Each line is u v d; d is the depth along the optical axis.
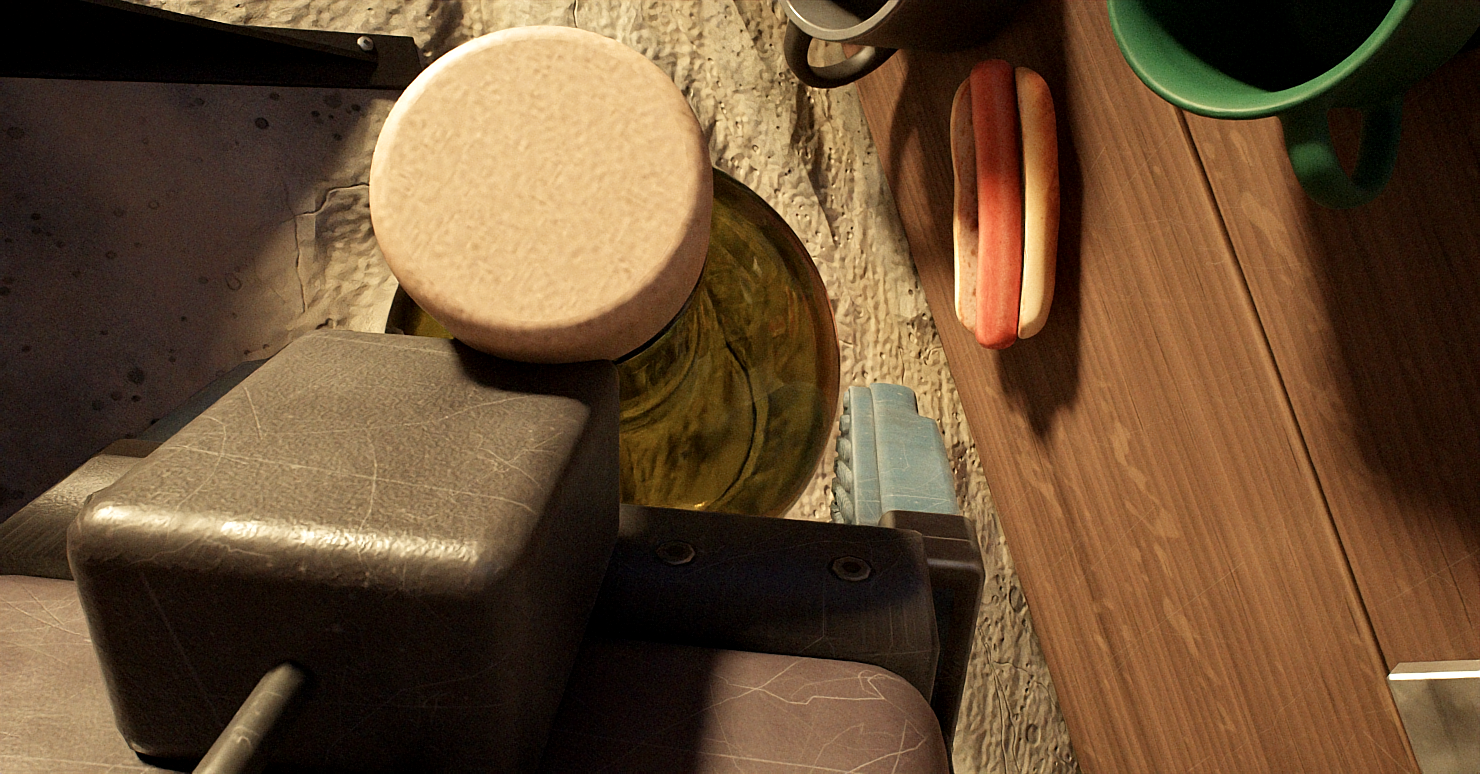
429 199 0.082
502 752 0.067
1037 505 0.481
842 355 0.467
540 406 0.081
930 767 0.077
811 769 0.074
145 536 0.063
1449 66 0.333
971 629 0.113
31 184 0.279
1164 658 0.442
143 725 0.069
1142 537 0.442
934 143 0.495
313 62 0.341
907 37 0.420
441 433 0.076
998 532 0.501
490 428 0.077
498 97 0.084
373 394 0.081
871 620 0.091
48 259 0.277
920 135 0.500
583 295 0.081
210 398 0.138
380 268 0.338
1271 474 0.396
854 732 0.078
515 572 0.063
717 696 0.080
